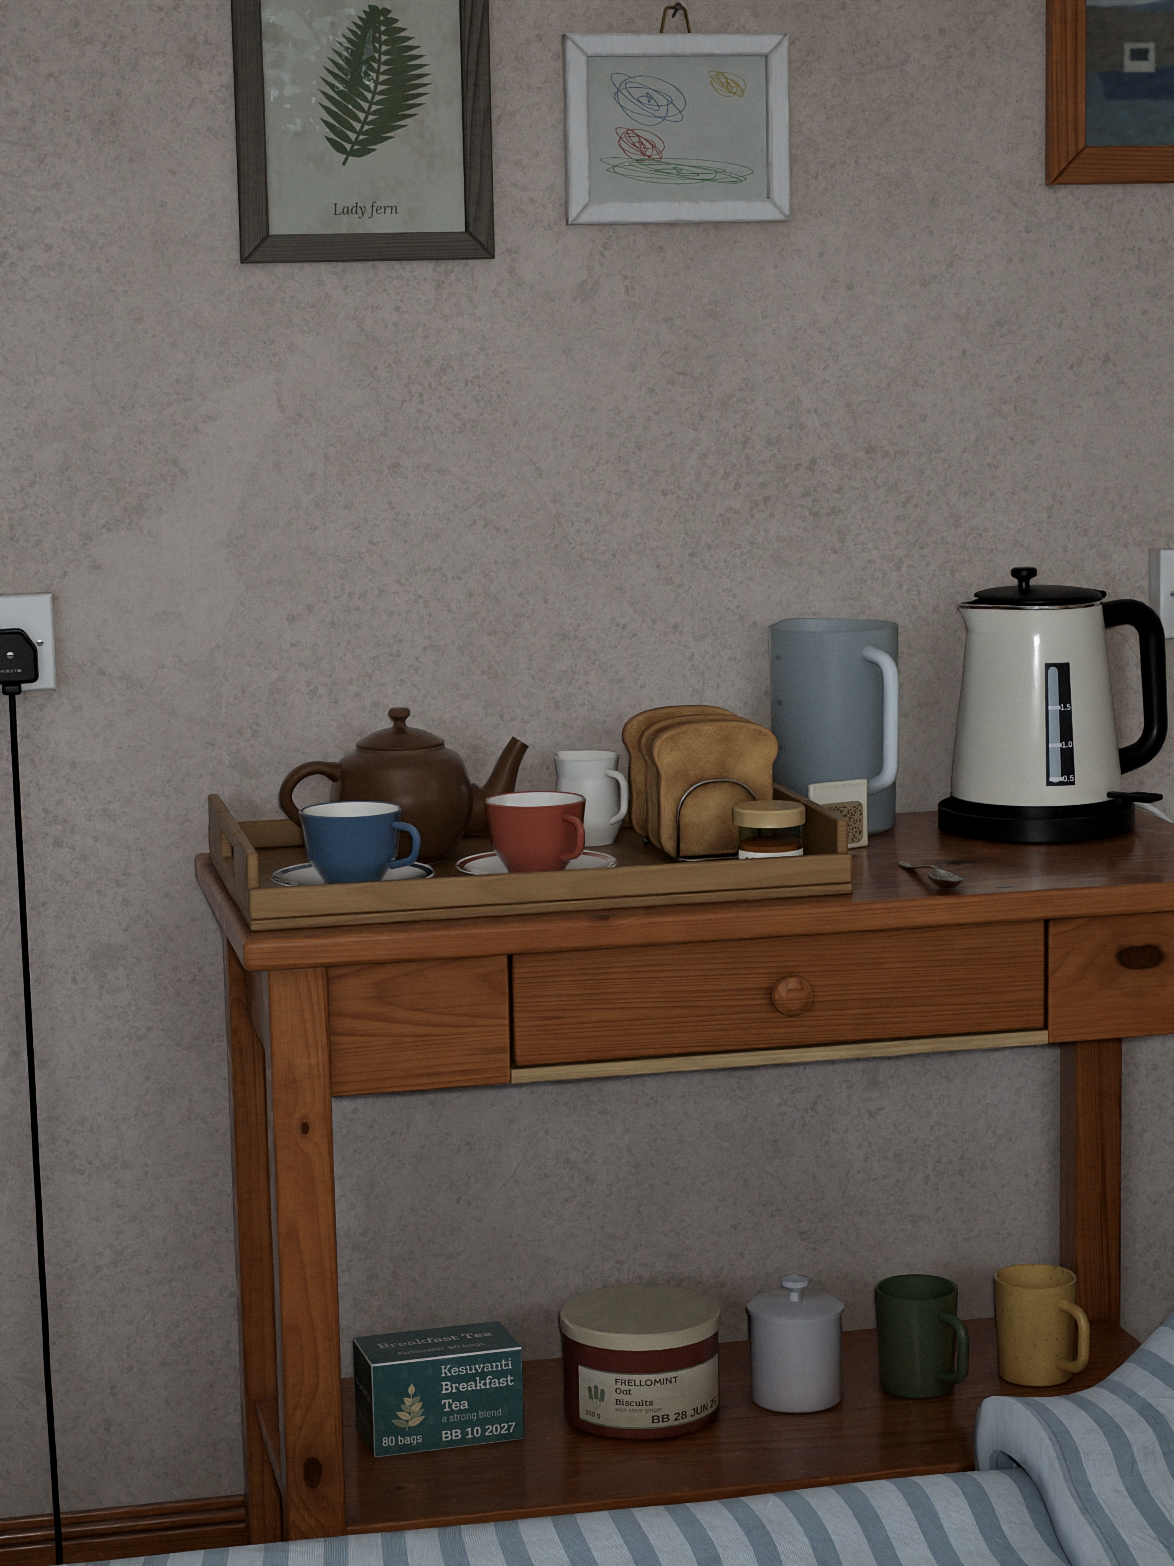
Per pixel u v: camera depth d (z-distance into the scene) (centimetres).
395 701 286.6
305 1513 252.1
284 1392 250.4
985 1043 260.5
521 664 288.6
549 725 290.0
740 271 287.7
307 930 245.7
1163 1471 151.6
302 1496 251.8
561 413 286.0
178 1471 292.8
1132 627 301.1
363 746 268.0
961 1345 276.9
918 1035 259.0
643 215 283.1
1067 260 294.3
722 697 293.3
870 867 267.8
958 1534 154.7
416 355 282.3
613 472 287.8
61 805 281.3
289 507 281.8
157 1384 291.2
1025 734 277.8
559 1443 271.6
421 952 245.2
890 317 291.4
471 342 283.2
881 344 291.6
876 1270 305.2
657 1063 254.6
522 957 250.6
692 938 249.9
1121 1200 309.8
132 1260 288.9
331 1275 249.6
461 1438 271.2
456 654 287.2
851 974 256.9
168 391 278.0
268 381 279.8
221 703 283.1
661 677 291.7
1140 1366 164.9
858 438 292.4
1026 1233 308.1
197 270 277.0
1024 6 289.8
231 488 280.5
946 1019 259.3
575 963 251.6
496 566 286.8
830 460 292.2
